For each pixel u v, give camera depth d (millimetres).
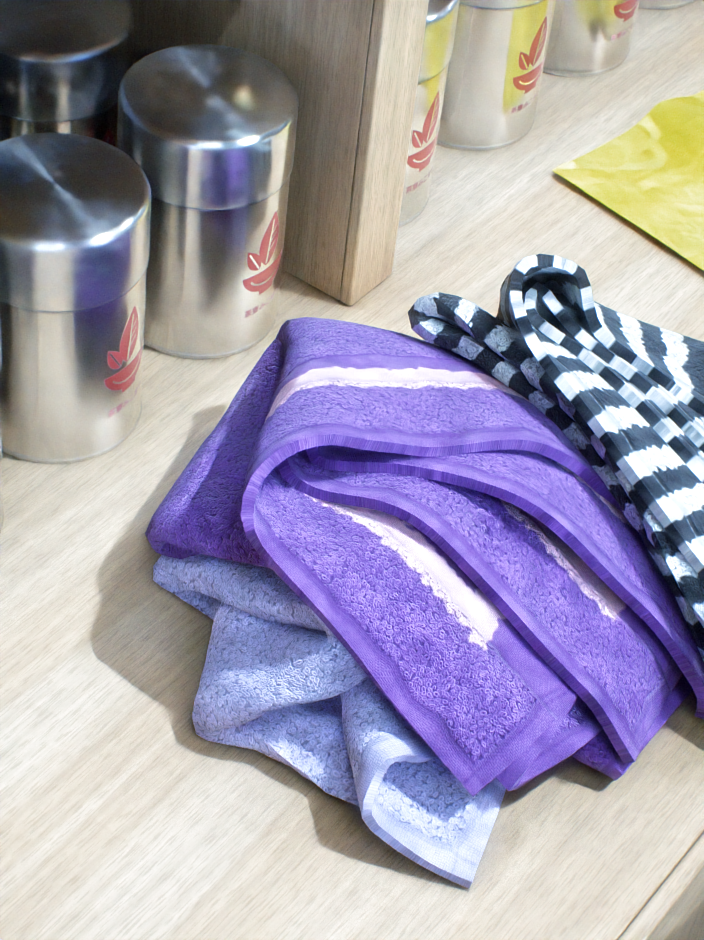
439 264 906
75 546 771
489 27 921
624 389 750
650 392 760
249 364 850
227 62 813
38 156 760
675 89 1018
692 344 811
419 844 680
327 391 719
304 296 883
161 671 733
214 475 743
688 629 729
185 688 729
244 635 713
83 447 797
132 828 685
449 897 678
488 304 890
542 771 691
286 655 691
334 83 818
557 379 729
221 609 730
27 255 730
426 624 684
